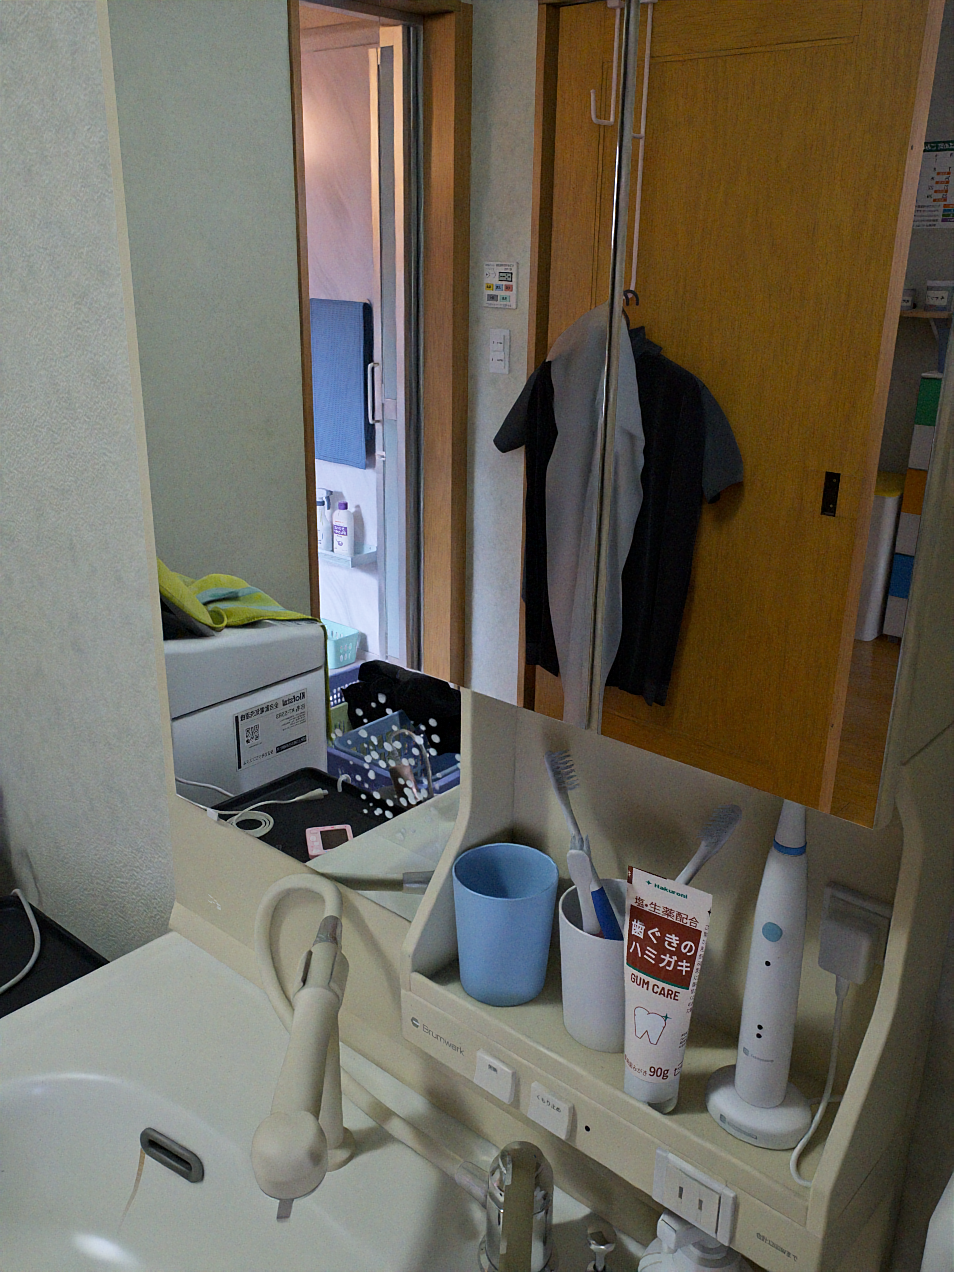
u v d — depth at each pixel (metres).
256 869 1.069
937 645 0.499
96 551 1.169
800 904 0.609
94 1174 0.994
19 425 1.210
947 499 0.463
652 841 0.739
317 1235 0.860
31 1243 0.970
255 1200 0.907
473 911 0.736
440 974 0.792
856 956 0.628
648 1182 0.664
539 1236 0.791
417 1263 0.818
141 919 1.309
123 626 1.171
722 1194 0.624
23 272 1.127
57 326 1.111
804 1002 0.691
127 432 1.076
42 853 1.446
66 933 1.316
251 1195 0.910
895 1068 0.619
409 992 0.775
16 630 1.337
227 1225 0.930
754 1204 0.614
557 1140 0.877
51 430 1.168
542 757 0.786
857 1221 0.634
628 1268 0.817
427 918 0.768
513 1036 0.713
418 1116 0.952
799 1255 0.602
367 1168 0.899
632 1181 0.673
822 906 0.657
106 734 1.254
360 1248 0.832
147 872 1.270
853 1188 0.610
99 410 1.098
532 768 0.795
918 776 0.524
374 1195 0.875
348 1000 1.020
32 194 1.081
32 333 1.145
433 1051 0.772
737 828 0.692
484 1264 0.811
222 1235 0.933
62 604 1.246
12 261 1.136
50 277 1.097
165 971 1.133
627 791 0.742
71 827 1.371
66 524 1.196
